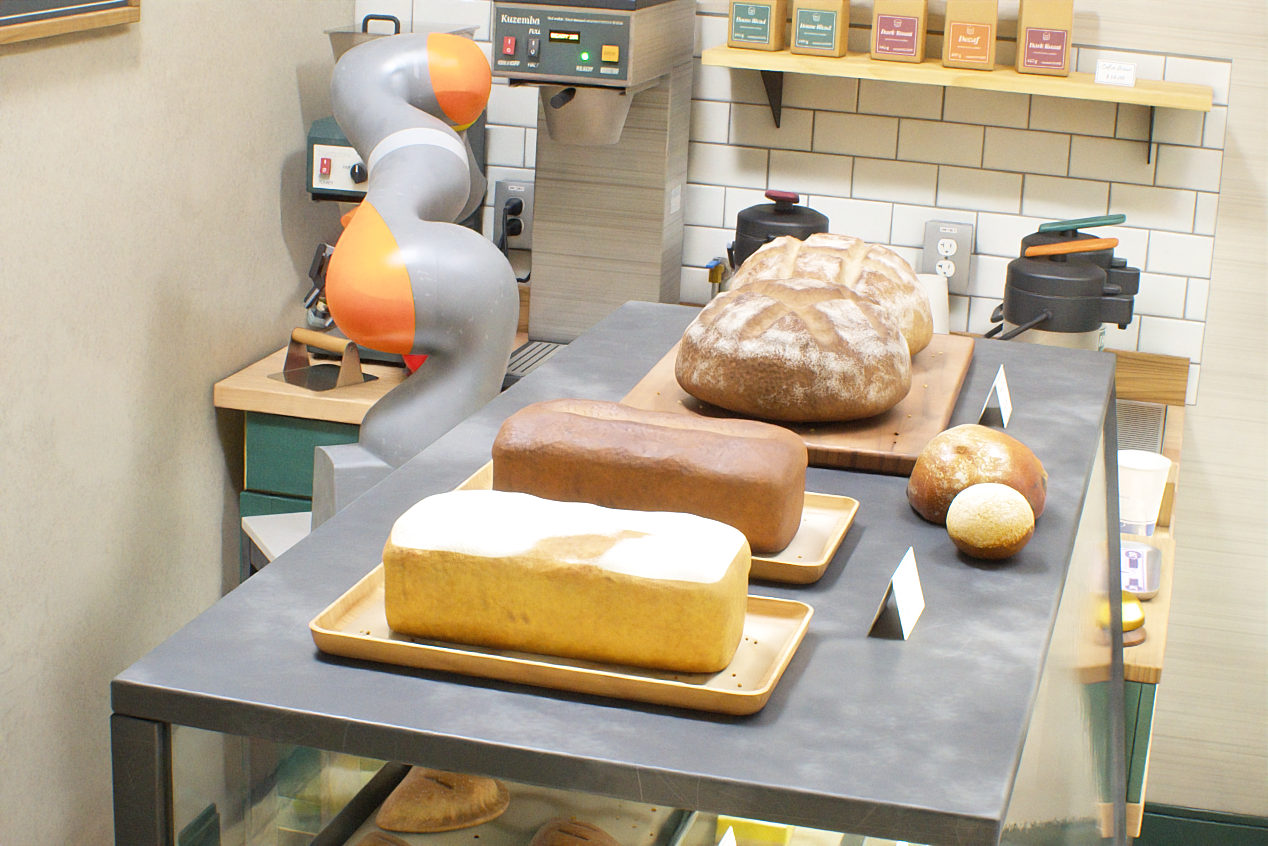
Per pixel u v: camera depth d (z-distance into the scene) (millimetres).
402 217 2801
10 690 3159
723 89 3992
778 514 1453
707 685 1246
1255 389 3873
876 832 1119
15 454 3101
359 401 3652
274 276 3934
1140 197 3844
